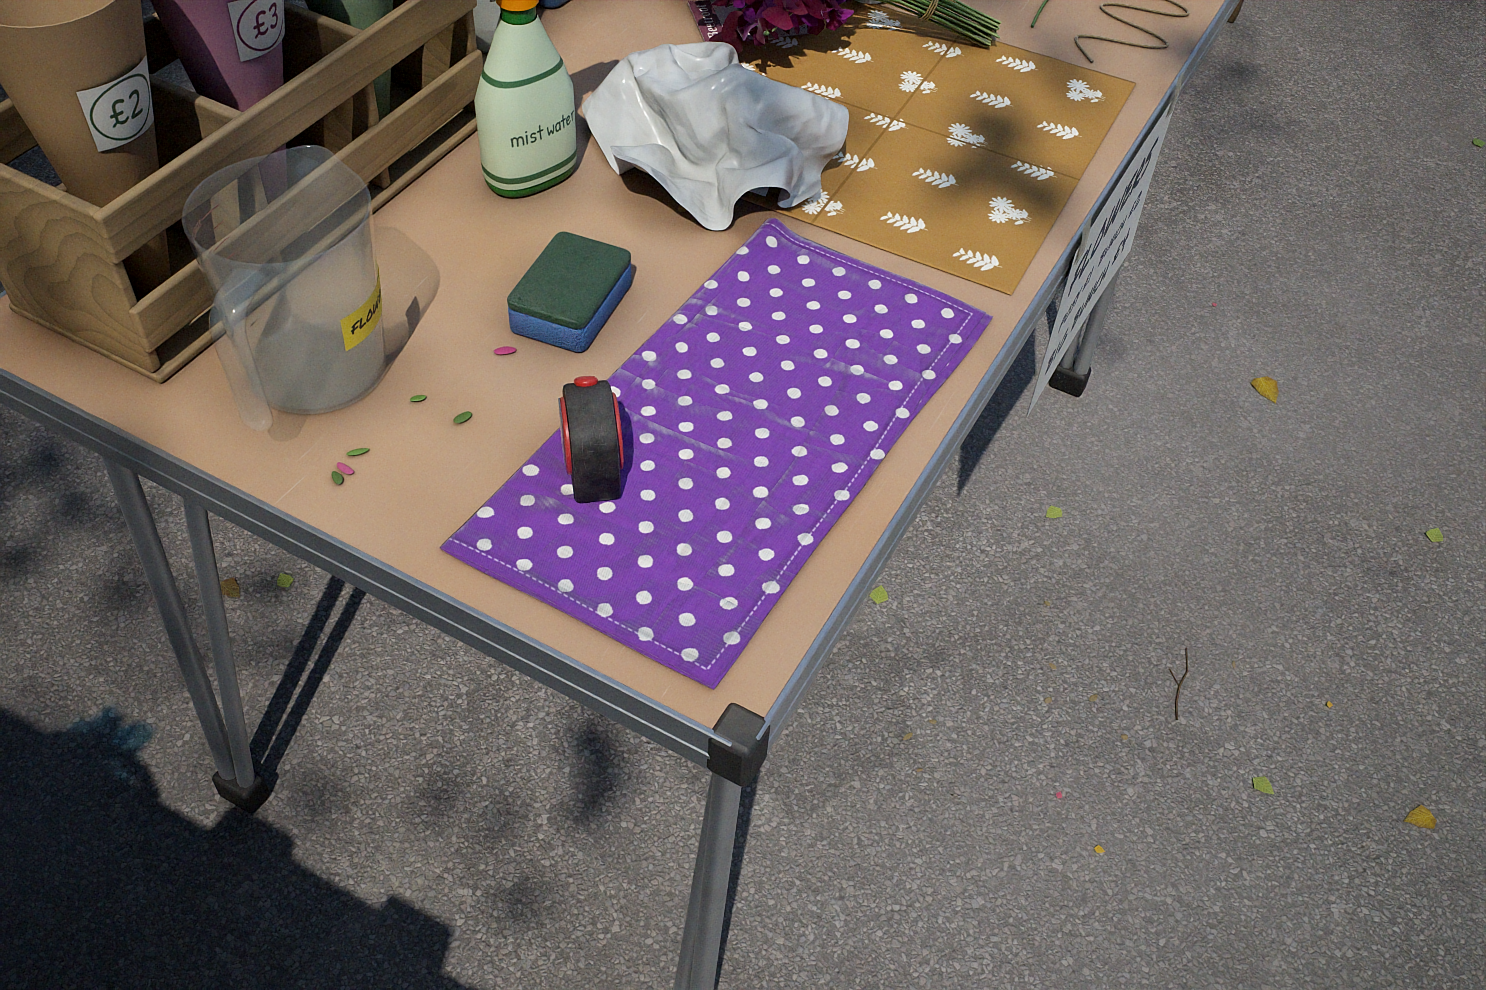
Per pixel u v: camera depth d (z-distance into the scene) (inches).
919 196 47.15
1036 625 69.77
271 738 63.07
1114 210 50.18
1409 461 78.97
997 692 66.98
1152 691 67.54
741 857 60.52
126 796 60.79
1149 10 56.13
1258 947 59.18
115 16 33.89
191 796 60.96
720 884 43.52
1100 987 57.62
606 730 64.34
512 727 64.16
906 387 40.76
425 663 66.20
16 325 40.56
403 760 62.71
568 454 35.92
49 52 33.31
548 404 39.69
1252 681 68.27
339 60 40.41
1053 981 57.67
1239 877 61.28
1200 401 81.26
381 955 56.75
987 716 66.04
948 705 66.32
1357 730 66.74
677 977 50.79
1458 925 60.39
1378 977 58.62
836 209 46.40
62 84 34.15
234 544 70.25
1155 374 82.58
